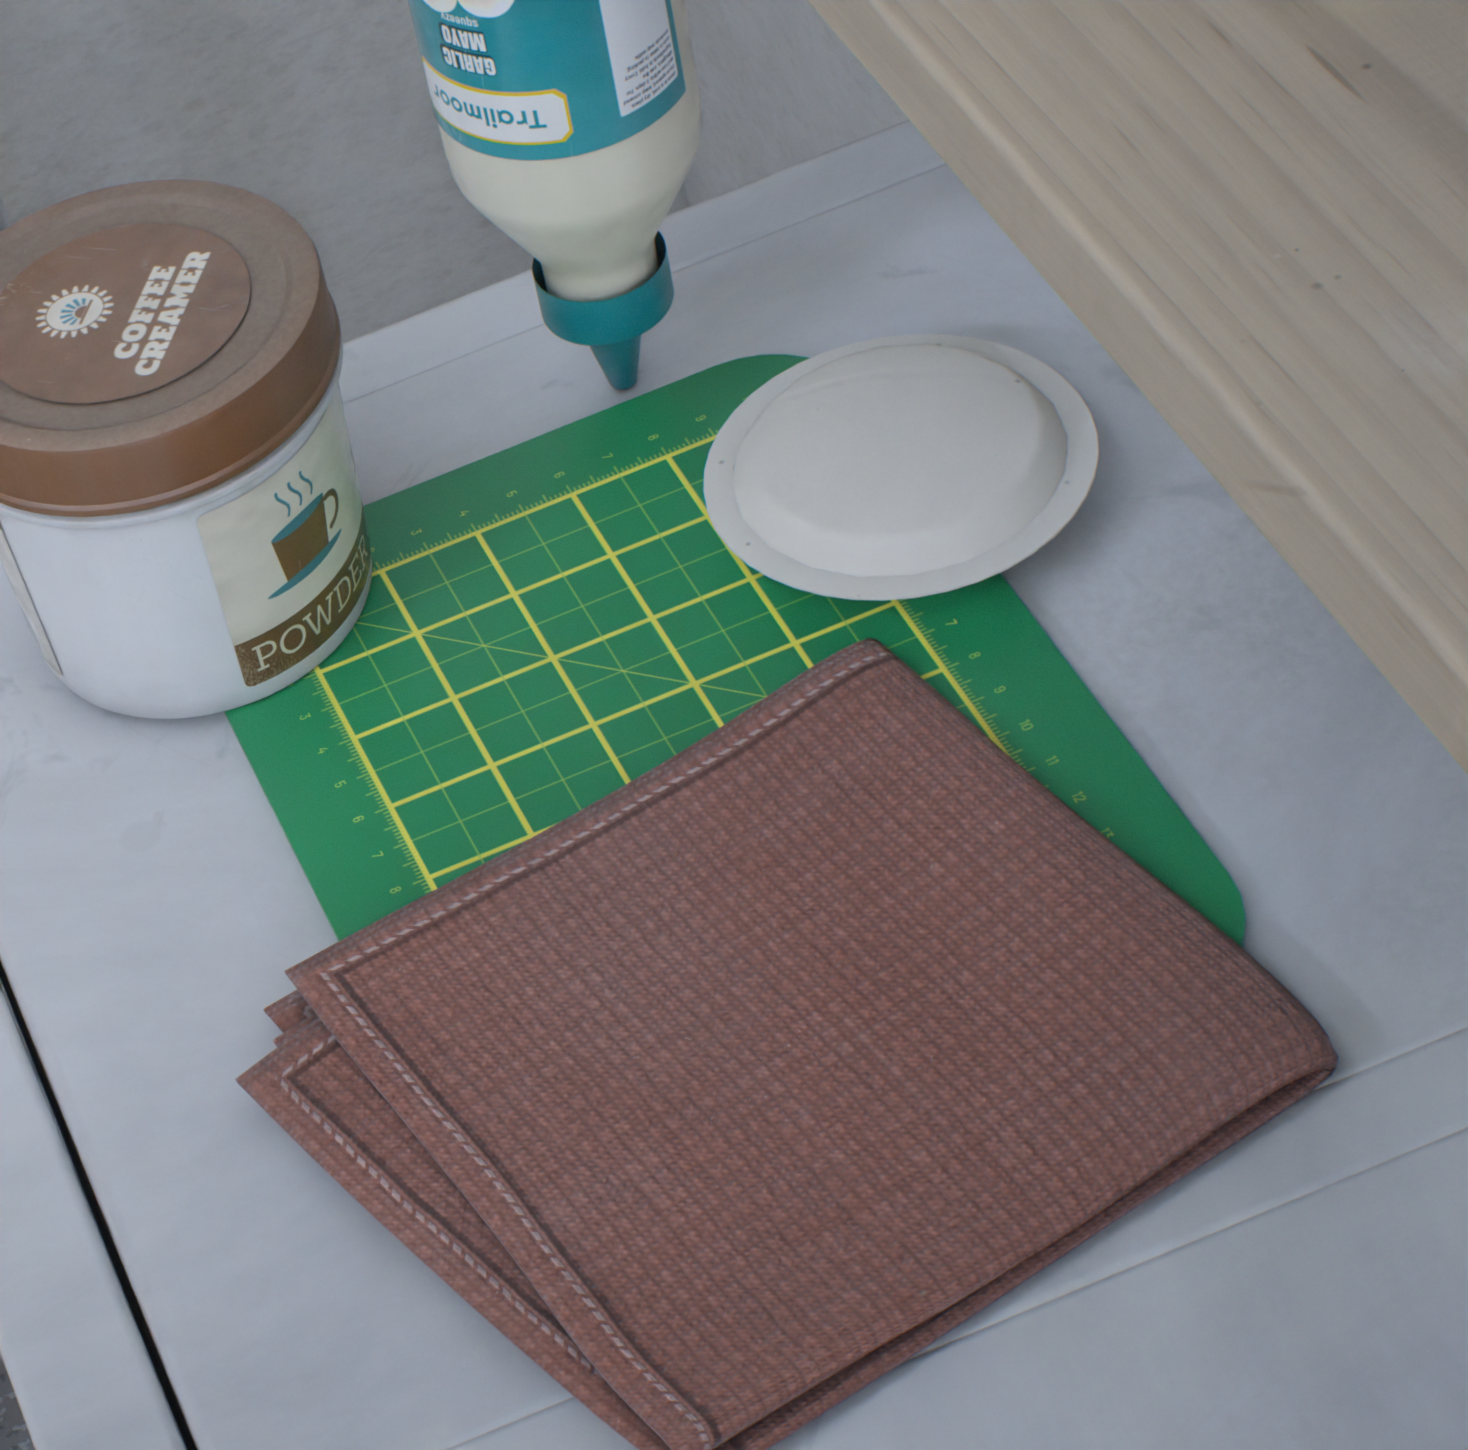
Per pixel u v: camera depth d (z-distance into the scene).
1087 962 0.826
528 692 0.931
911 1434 0.769
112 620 0.930
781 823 0.875
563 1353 0.791
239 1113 0.867
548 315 0.979
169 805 0.939
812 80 1.465
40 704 0.974
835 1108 0.816
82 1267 0.850
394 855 0.905
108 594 0.923
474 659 0.943
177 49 1.591
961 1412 0.770
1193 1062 0.800
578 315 0.971
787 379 0.968
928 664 0.907
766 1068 0.828
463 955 0.870
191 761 0.947
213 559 0.915
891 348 0.954
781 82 1.506
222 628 0.931
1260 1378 0.759
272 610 0.933
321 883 0.904
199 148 1.624
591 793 0.904
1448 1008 0.809
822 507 0.920
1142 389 0.569
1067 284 0.583
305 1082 0.857
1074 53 0.600
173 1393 0.850
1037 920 0.837
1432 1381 0.750
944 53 0.608
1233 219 0.565
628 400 0.995
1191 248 0.563
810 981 0.841
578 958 0.862
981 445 0.919
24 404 0.904
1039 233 0.587
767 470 0.935
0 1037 0.902
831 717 0.892
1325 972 0.823
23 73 1.577
